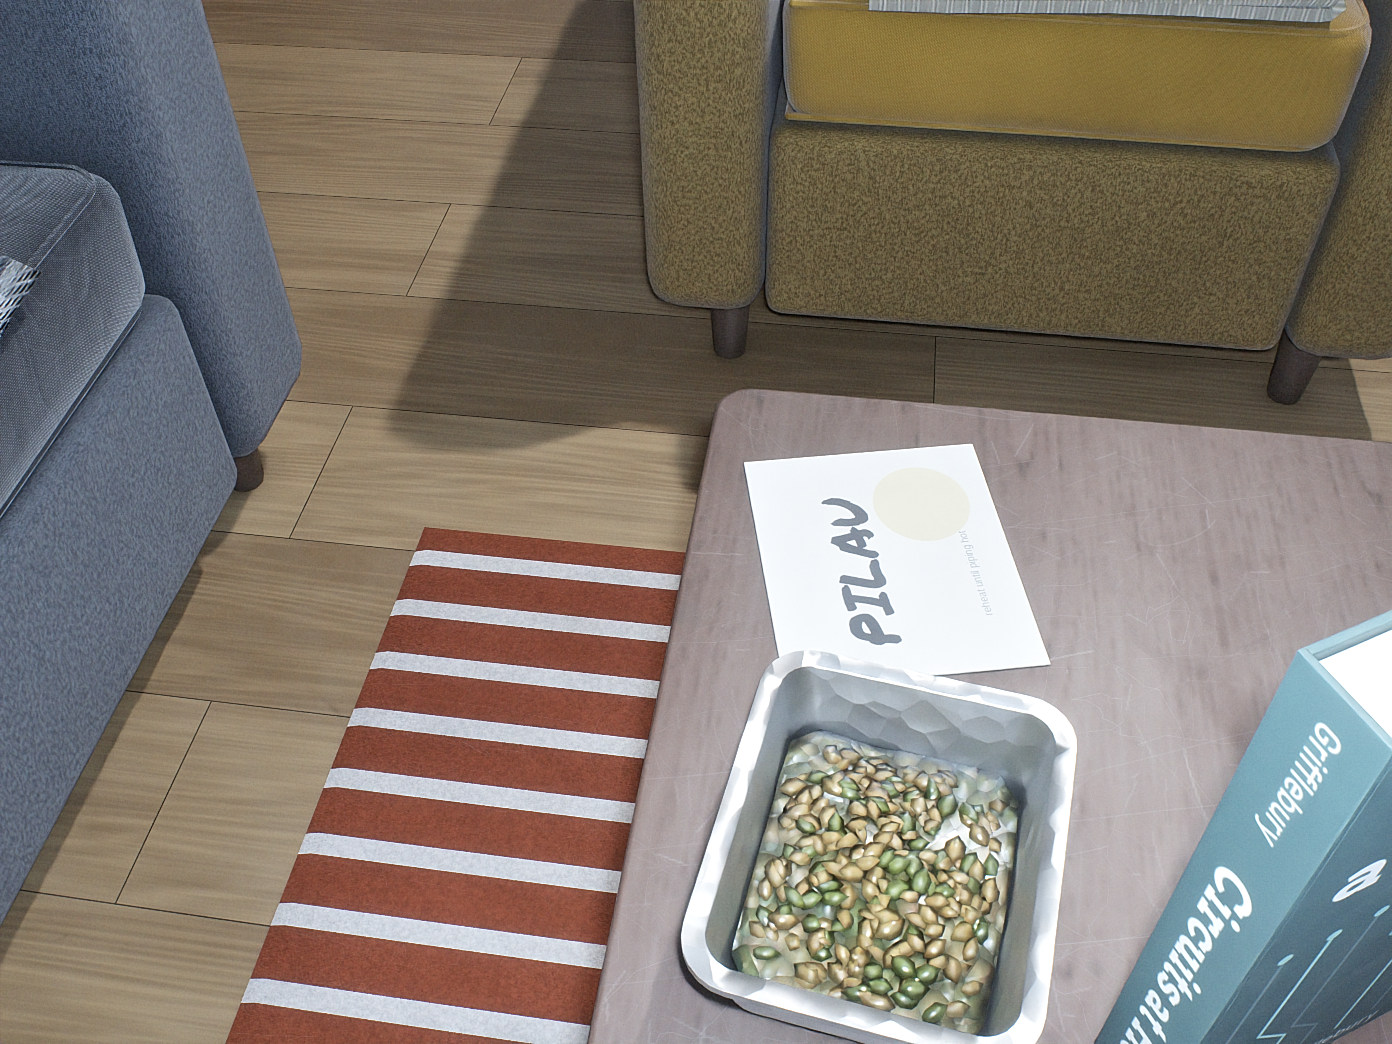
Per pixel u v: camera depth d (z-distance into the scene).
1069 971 0.483
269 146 1.741
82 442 0.921
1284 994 0.375
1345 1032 0.460
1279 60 1.057
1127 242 1.196
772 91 1.185
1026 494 0.651
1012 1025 0.424
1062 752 0.492
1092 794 0.534
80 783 1.067
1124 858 0.514
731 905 0.474
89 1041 0.920
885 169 1.179
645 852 0.520
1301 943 0.341
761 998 0.429
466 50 1.913
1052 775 0.485
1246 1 1.019
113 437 0.955
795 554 0.625
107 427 0.946
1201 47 1.060
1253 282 1.206
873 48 1.100
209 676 1.140
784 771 0.520
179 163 0.986
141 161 0.956
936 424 0.687
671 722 0.562
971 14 1.072
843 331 1.448
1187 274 1.211
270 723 1.105
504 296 1.504
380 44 1.932
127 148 0.945
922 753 0.532
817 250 1.253
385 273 1.539
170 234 1.004
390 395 1.390
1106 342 1.427
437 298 1.504
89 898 0.996
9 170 0.927
